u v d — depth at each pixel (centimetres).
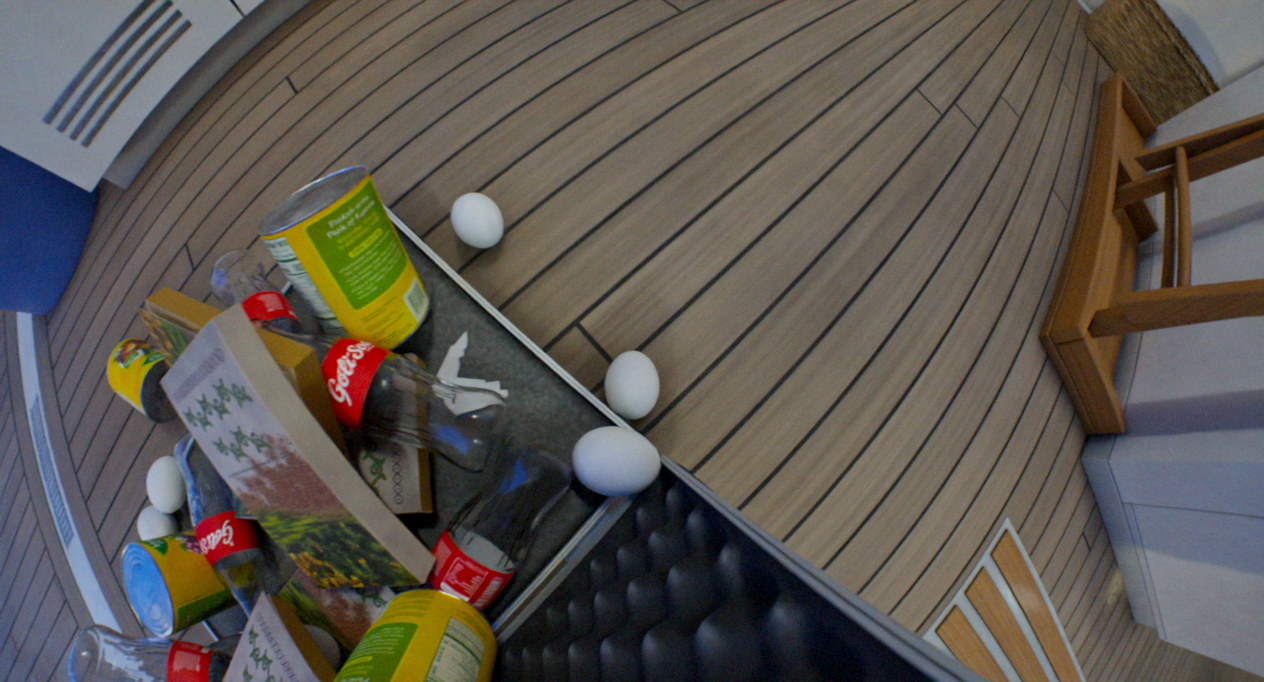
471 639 18.1
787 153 40.9
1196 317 18.1
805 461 35.3
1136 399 30.6
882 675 5.6
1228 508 14.0
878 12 47.2
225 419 15.8
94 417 31.7
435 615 18.2
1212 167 20.8
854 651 7.4
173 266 36.3
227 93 41.3
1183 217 21.9
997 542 33.8
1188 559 19.4
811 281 38.3
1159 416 25.4
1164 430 23.7
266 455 16.3
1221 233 22.9
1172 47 36.6
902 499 34.8
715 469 34.9
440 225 38.0
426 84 41.2
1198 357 22.3
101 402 32.3
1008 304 39.1
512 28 43.0
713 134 40.9
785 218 39.4
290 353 17.2
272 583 25.0
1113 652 29.3
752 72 42.8
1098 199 38.7
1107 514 32.8
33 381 31.3
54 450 29.7
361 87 41.1
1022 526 34.2
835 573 33.4
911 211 40.4
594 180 39.3
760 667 9.6
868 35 45.8
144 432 32.3
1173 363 26.2
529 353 29.4
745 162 40.4
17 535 25.0
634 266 37.9
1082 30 58.9
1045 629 30.8
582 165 39.6
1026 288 39.7
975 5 51.6
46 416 30.5
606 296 37.4
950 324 38.3
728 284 37.9
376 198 21.8
